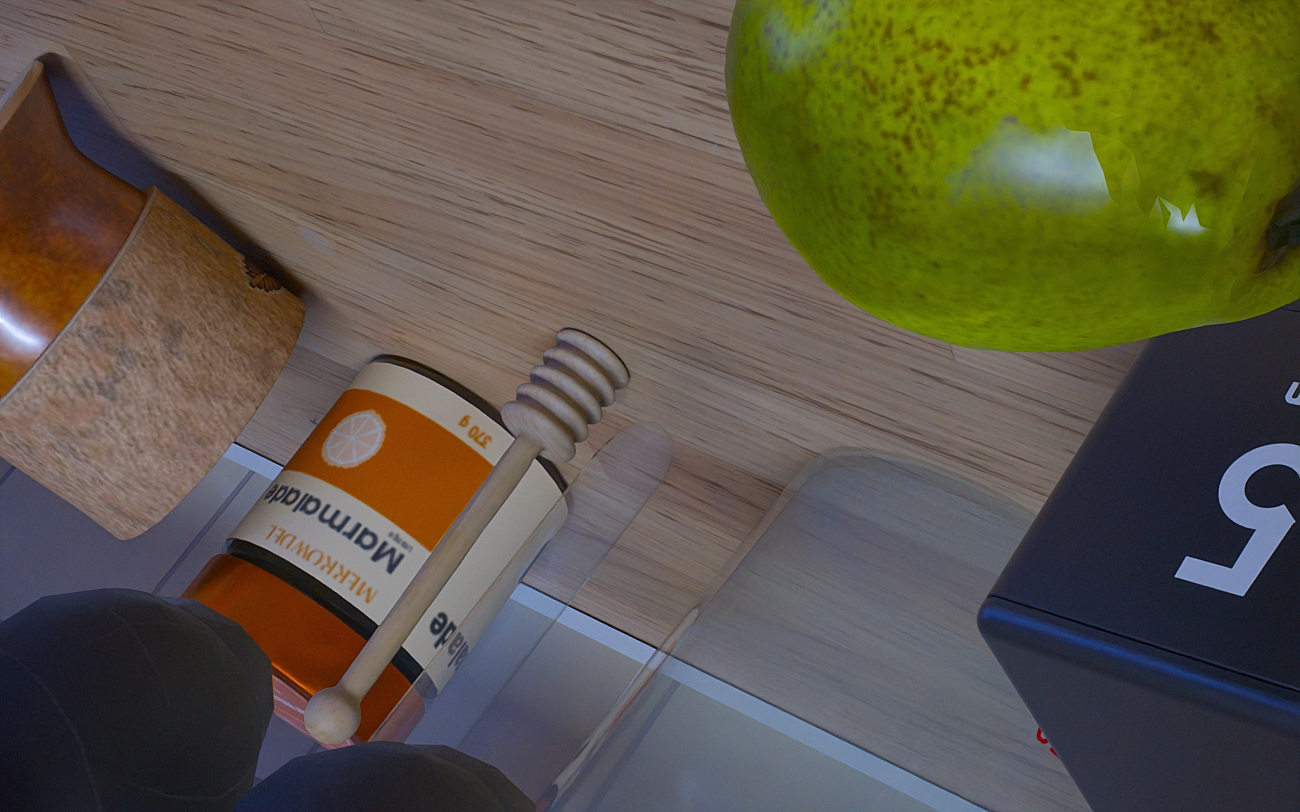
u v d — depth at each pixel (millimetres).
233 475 759
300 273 563
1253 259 207
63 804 70
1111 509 293
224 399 533
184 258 536
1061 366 361
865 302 226
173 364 527
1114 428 302
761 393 446
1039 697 300
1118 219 204
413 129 441
